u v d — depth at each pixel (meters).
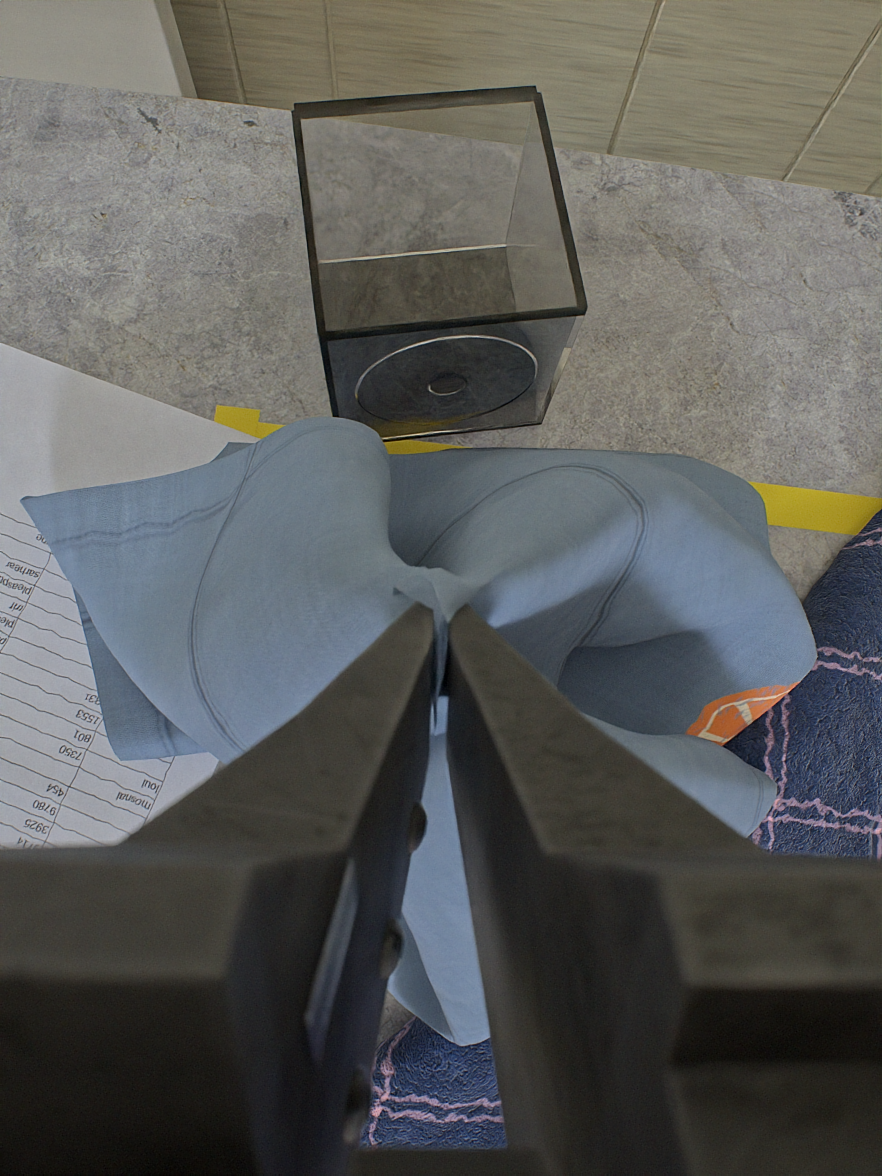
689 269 0.321
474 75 0.814
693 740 0.206
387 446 0.296
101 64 0.681
